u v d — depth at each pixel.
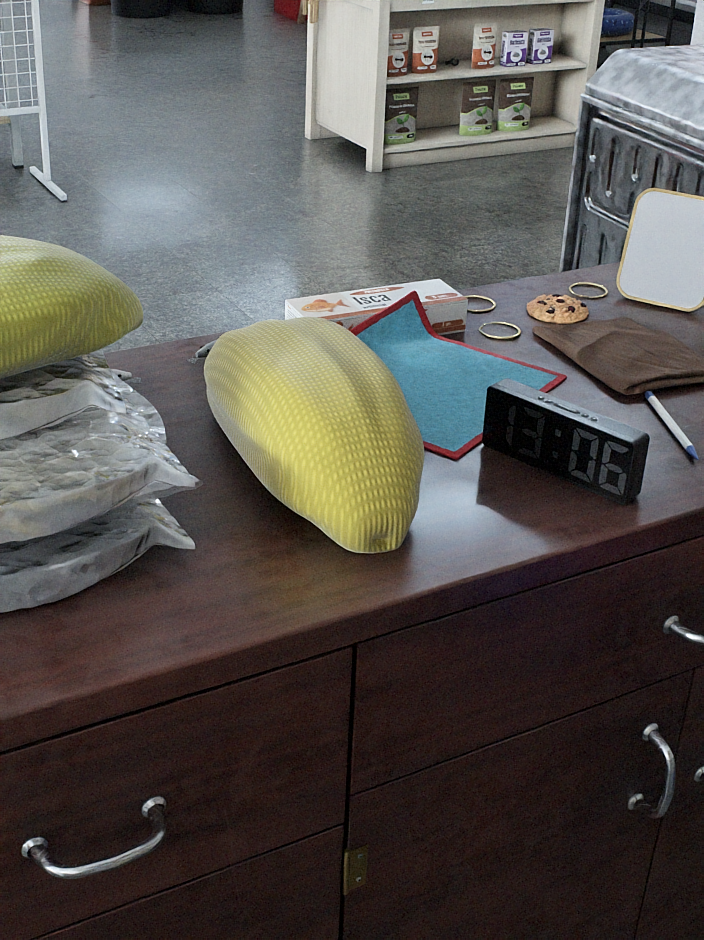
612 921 1.438
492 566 1.073
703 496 1.190
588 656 1.189
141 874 1.027
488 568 1.070
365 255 4.353
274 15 8.203
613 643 1.199
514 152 5.547
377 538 1.081
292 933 1.159
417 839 1.187
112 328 1.082
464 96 5.360
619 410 1.340
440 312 1.478
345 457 1.061
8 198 4.747
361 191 4.981
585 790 1.289
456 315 1.490
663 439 1.286
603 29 7.096
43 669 0.931
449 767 1.161
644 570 1.172
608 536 1.123
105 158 5.244
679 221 1.578
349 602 1.020
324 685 1.032
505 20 5.467
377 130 5.126
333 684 1.037
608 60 2.719
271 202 4.817
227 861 1.071
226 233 4.493
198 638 0.971
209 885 1.073
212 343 1.402
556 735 1.221
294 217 4.674
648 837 1.393
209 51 7.157
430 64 5.182
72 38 7.346
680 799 1.390
